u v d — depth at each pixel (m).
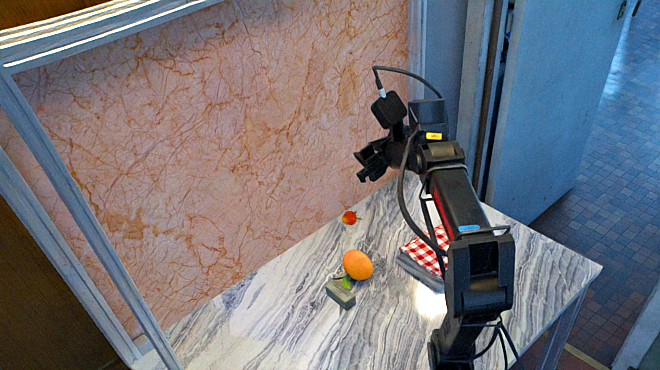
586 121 2.475
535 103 2.015
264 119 1.091
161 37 0.863
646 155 3.007
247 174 1.132
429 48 1.572
